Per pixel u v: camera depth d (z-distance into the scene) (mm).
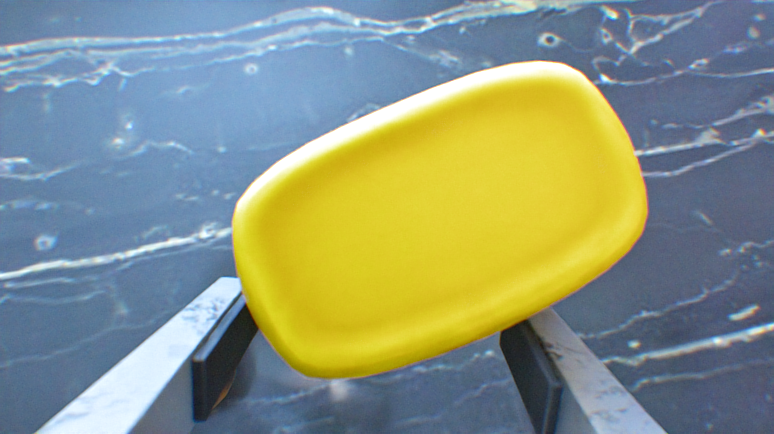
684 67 385
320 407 290
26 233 311
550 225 77
